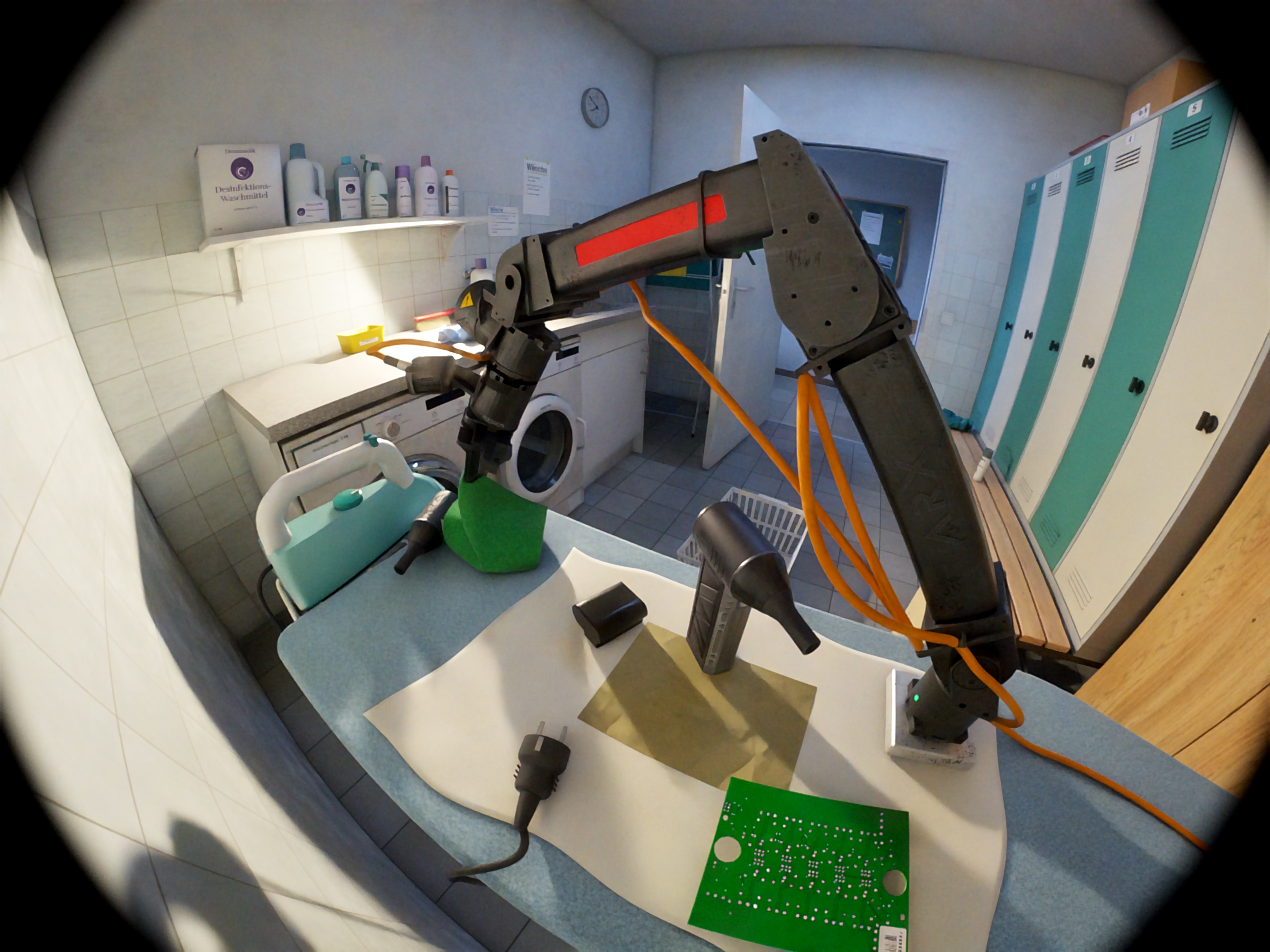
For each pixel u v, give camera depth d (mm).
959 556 206
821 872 181
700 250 233
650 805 242
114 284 582
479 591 424
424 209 1293
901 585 1604
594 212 2389
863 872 176
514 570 448
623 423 2284
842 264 178
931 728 250
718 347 2105
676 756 277
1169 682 475
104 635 231
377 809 758
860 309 182
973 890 156
